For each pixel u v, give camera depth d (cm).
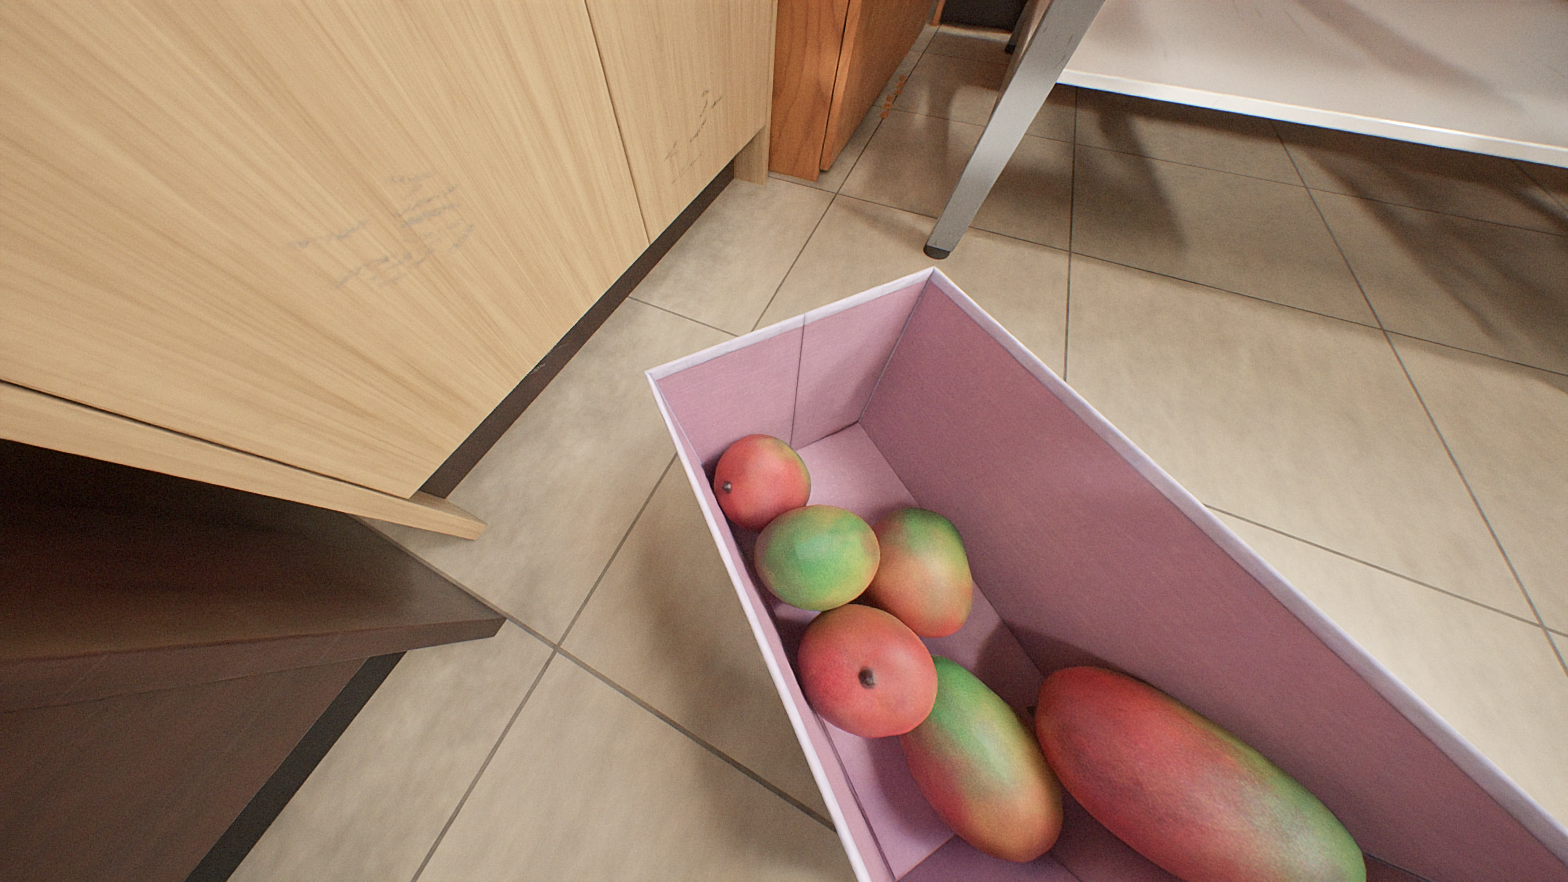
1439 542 37.7
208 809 19.2
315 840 27.2
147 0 13.1
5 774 12.9
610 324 53.3
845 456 42.2
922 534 30.1
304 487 22.8
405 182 21.7
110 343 15.0
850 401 39.4
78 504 19.2
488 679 32.1
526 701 31.4
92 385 15.0
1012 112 42.3
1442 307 54.6
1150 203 68.3
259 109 16.1
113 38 12.8
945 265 59.7
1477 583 35.8
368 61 18.5
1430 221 65.3
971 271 58.9
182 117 14.6
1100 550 23.9
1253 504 39.7
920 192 70.4
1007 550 30.8
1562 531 38.2
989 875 23.8
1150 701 21.3
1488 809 14.0
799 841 27.1
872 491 40.1
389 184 21.0
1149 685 23.0
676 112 40.8
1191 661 21.4
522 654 33.1
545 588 35.8
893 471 41.6
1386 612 34.5
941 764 23.6
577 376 48.6
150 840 17.5
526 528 38.7
